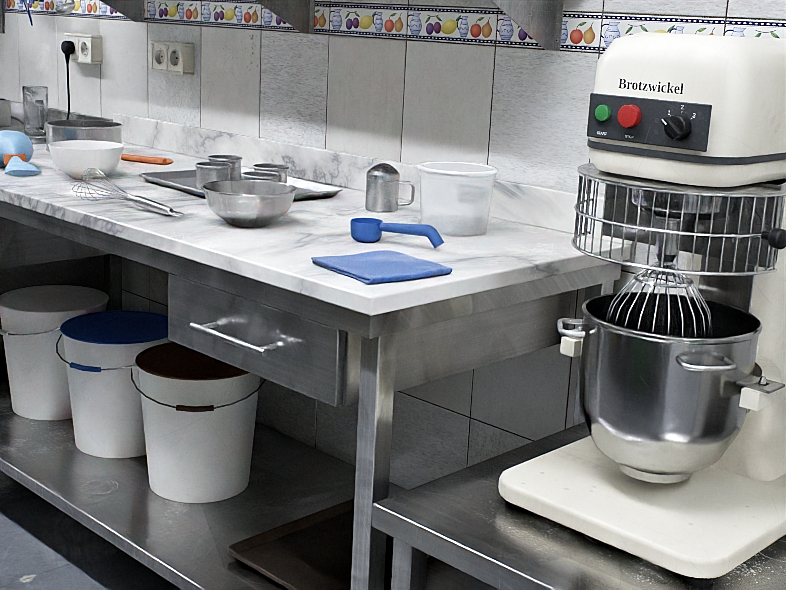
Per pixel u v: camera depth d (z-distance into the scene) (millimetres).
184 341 2011
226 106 2948
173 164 2862
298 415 2916
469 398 2478
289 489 2569
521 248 2017
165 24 3089
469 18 2326
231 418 2441
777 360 1707
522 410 2374
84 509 2417
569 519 1589
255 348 1794
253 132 2883
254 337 1862
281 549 2263
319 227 2121
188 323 1994
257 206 2033
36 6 3571
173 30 3067
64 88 3519
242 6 2843
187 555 2237
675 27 1997
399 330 1695
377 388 1691
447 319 1773
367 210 2330
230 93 2928
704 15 1955
